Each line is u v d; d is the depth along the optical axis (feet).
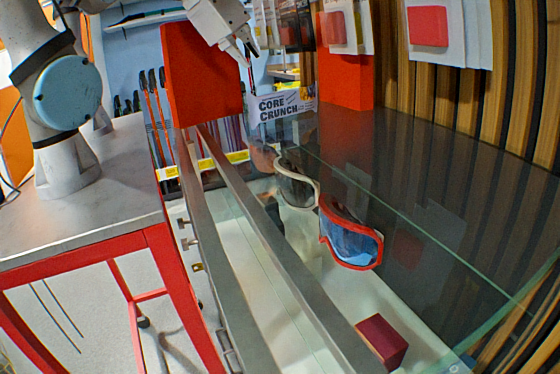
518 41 1.009
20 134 5.156
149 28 6.753
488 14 0.866
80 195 1.233
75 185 1.266
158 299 4.742
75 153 1.265
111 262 3.487
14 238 0.910
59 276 5.153
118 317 4.315
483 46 0.967
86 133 2.158
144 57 7.055
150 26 6.739
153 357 3.667
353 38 1.443
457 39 0.882
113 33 6.384
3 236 0.922
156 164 8.252
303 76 3.247
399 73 1.895
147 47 6.968
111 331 4.029
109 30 5.877
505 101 1.266
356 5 1.453
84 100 0.923
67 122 0.887
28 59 0.703
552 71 0.894
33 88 0.778
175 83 1.643
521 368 1.268
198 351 1.441
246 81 8.531
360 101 1.828
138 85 7.317
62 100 0.846
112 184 1.313
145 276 5.271
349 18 1.401
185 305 1.280
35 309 4.210
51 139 1.156
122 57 6.790
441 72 1.555
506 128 1.310
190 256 5.799
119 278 3.625
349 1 1.335
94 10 1.170
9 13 0.583
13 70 0.697
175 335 4.063
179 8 6.363
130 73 7.078
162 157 7.717
